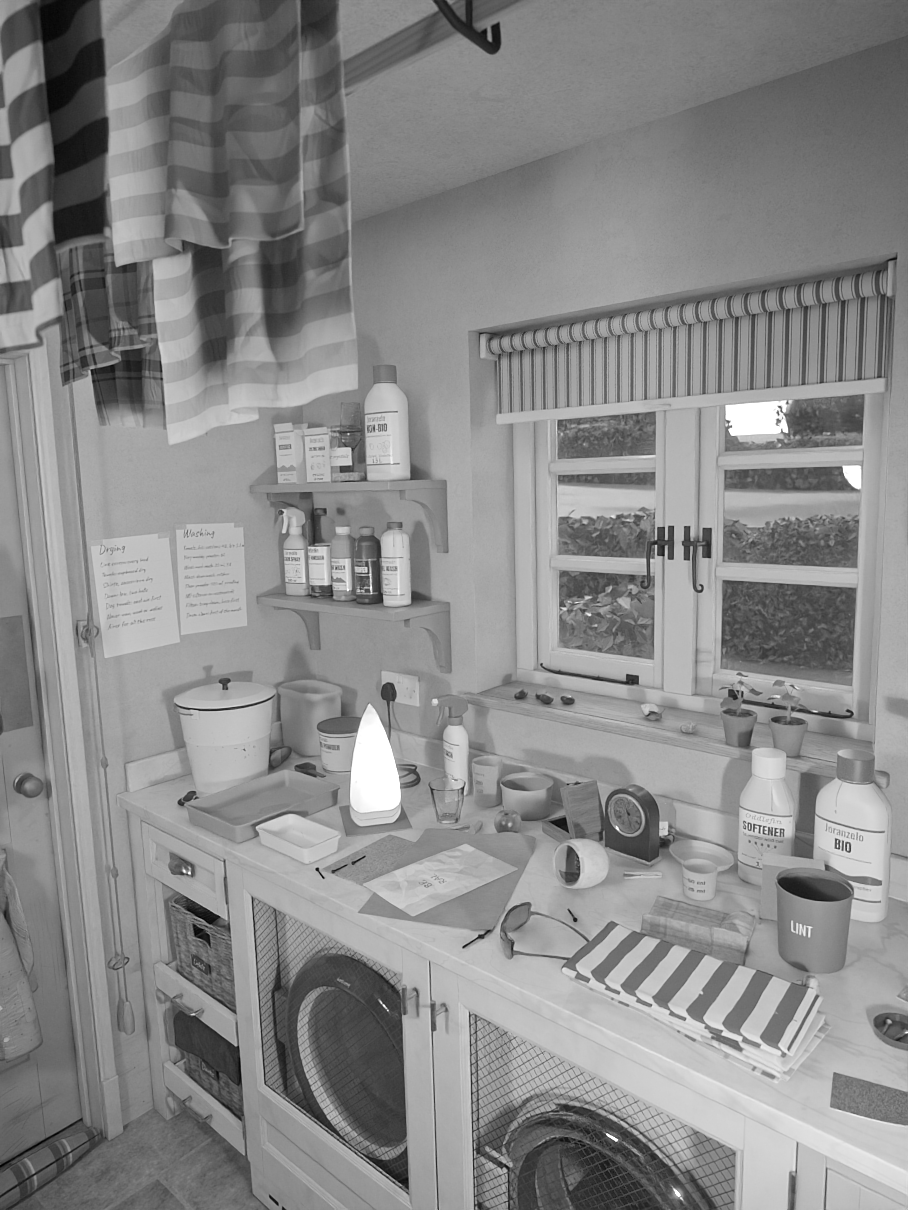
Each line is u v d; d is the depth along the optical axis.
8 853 2.047
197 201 0.863
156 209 0.947
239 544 2.356
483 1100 1.544
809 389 1.584
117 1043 2.190
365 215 2.191
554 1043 1.269
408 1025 1.498
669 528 1.923
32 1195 2.003
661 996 1.173
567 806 1.740
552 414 1.980
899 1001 1.211
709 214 1.601
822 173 1.458
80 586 2.027
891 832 1.412
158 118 0.918
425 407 2.156
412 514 2.236
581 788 1.759
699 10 1.262
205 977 2.069
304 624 2.554
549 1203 1.331
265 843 1.792
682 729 1.774
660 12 1.265
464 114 1.602
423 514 2.209
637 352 1.822
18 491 1.984
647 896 1.539
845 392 1.542
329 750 2.228
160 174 0.932
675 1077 1.101
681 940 1.382
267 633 2.453
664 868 1.648
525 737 2.071
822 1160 1.003
